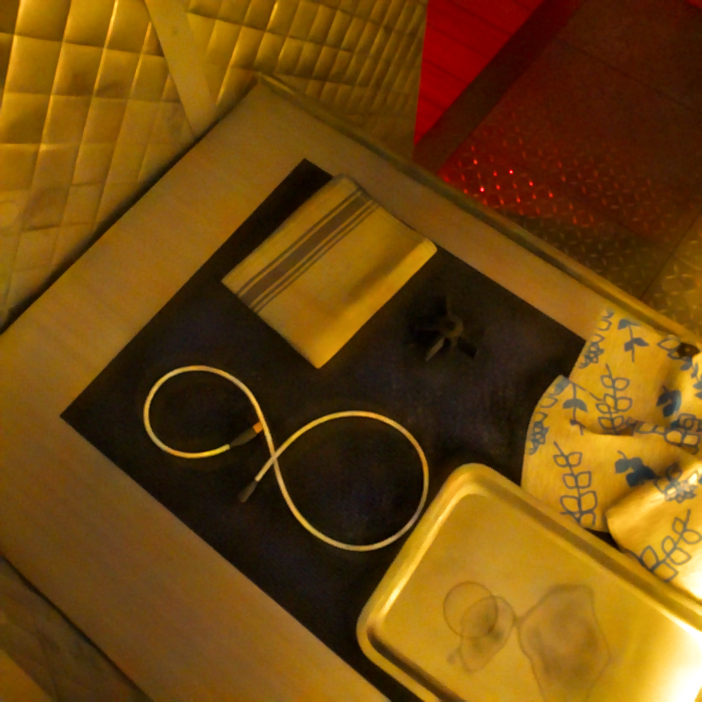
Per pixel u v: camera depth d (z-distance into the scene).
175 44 0.734
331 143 0.847
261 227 0.802
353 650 0.635
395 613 0.643
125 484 0.700
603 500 0.678
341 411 0.719
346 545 0.666
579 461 0.692
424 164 1.881
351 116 1.188
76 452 0.713
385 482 0.691
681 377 0.706
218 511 0.685
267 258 0.778
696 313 1.703
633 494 0.661
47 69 0.622
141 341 0.753
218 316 0.762
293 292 0.765
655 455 0.684
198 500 0.689
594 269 1.754
